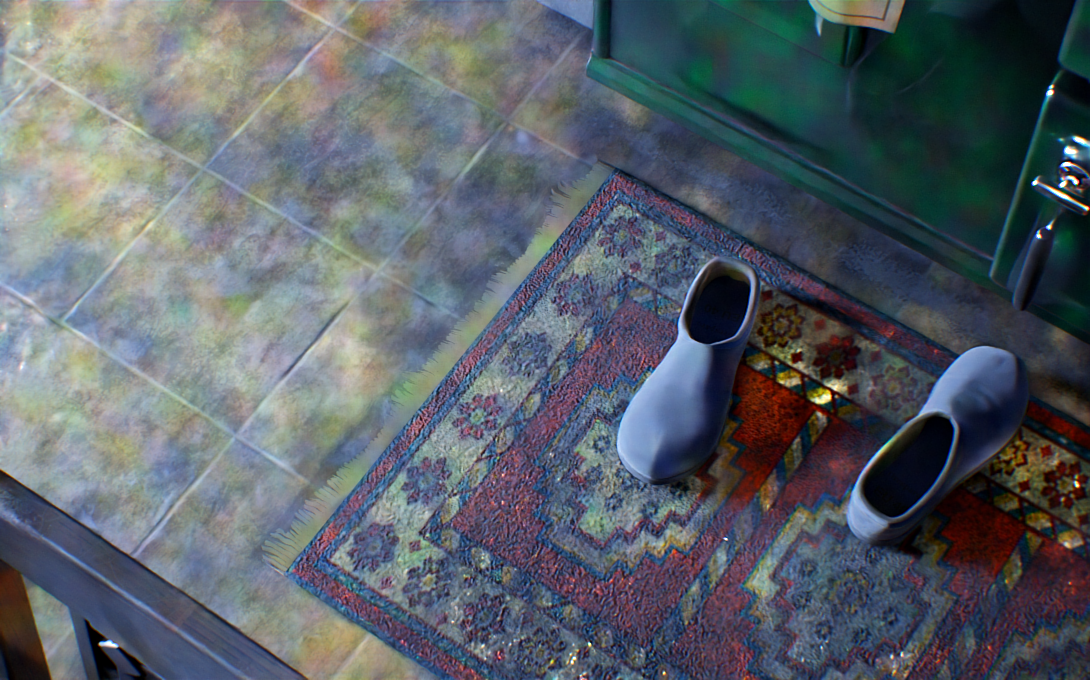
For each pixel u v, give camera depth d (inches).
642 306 88.63
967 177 82.55
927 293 88.64
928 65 78.92
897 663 79.61
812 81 84.18
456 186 92.60
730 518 83.19
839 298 88.46
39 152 94.57
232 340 88.81
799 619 80.76
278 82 96.13
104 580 45.48
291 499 84.68
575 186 92.28
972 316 87.98
